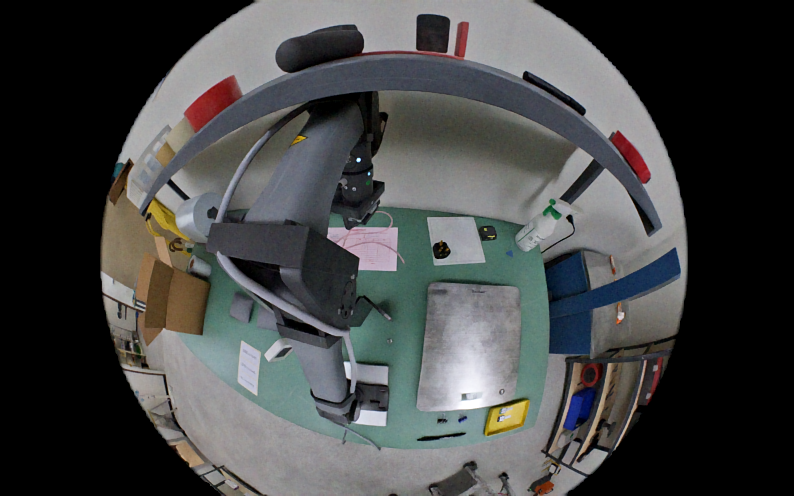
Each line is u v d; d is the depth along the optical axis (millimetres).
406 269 477
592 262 511
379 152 423
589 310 448
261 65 132
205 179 442
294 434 802
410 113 305
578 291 548
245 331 404
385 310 437
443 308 406
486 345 364
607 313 399
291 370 369
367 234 521
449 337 378
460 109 273
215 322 405
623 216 303
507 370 332
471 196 538
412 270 476
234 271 77
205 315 411
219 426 606
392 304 442
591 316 426
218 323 405
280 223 89
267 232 79
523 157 340
